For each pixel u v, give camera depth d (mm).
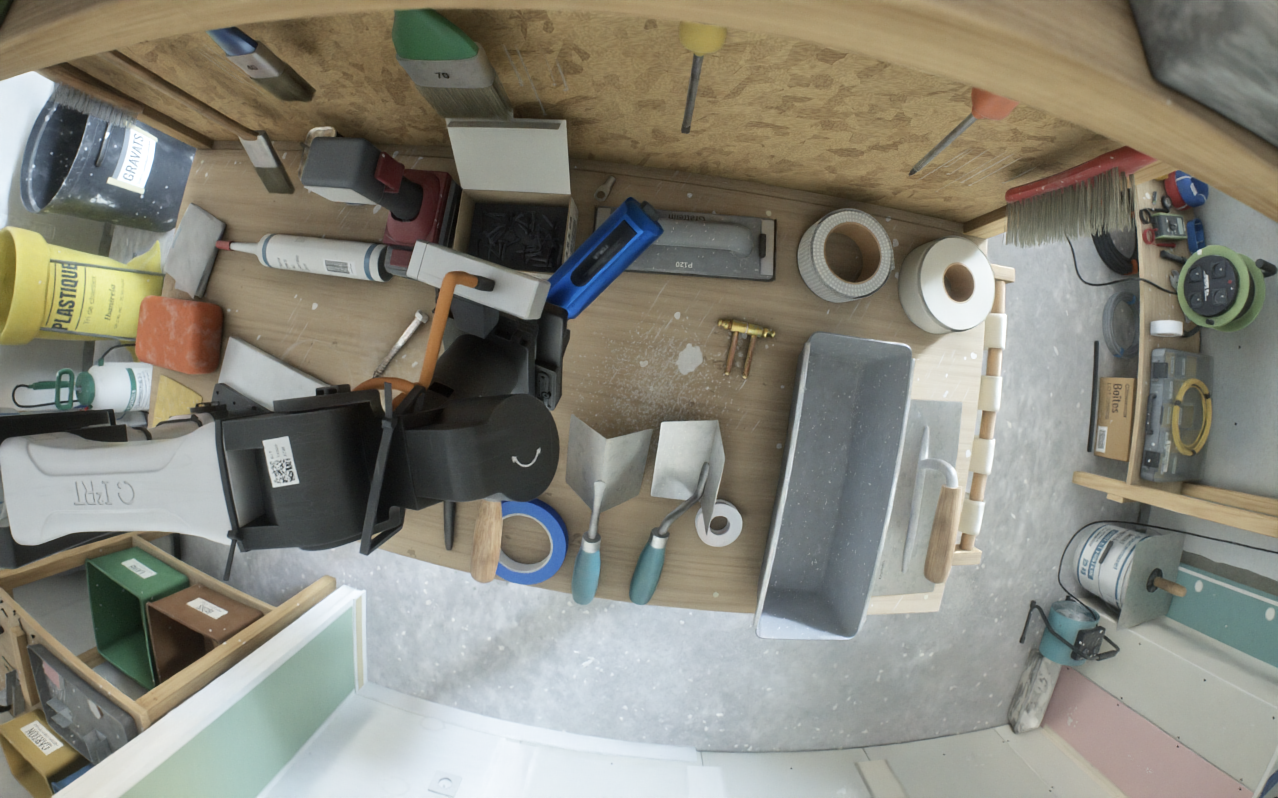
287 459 185
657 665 1250
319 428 197
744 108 420
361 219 597
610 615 1270
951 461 560
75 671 462
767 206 597
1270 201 76
